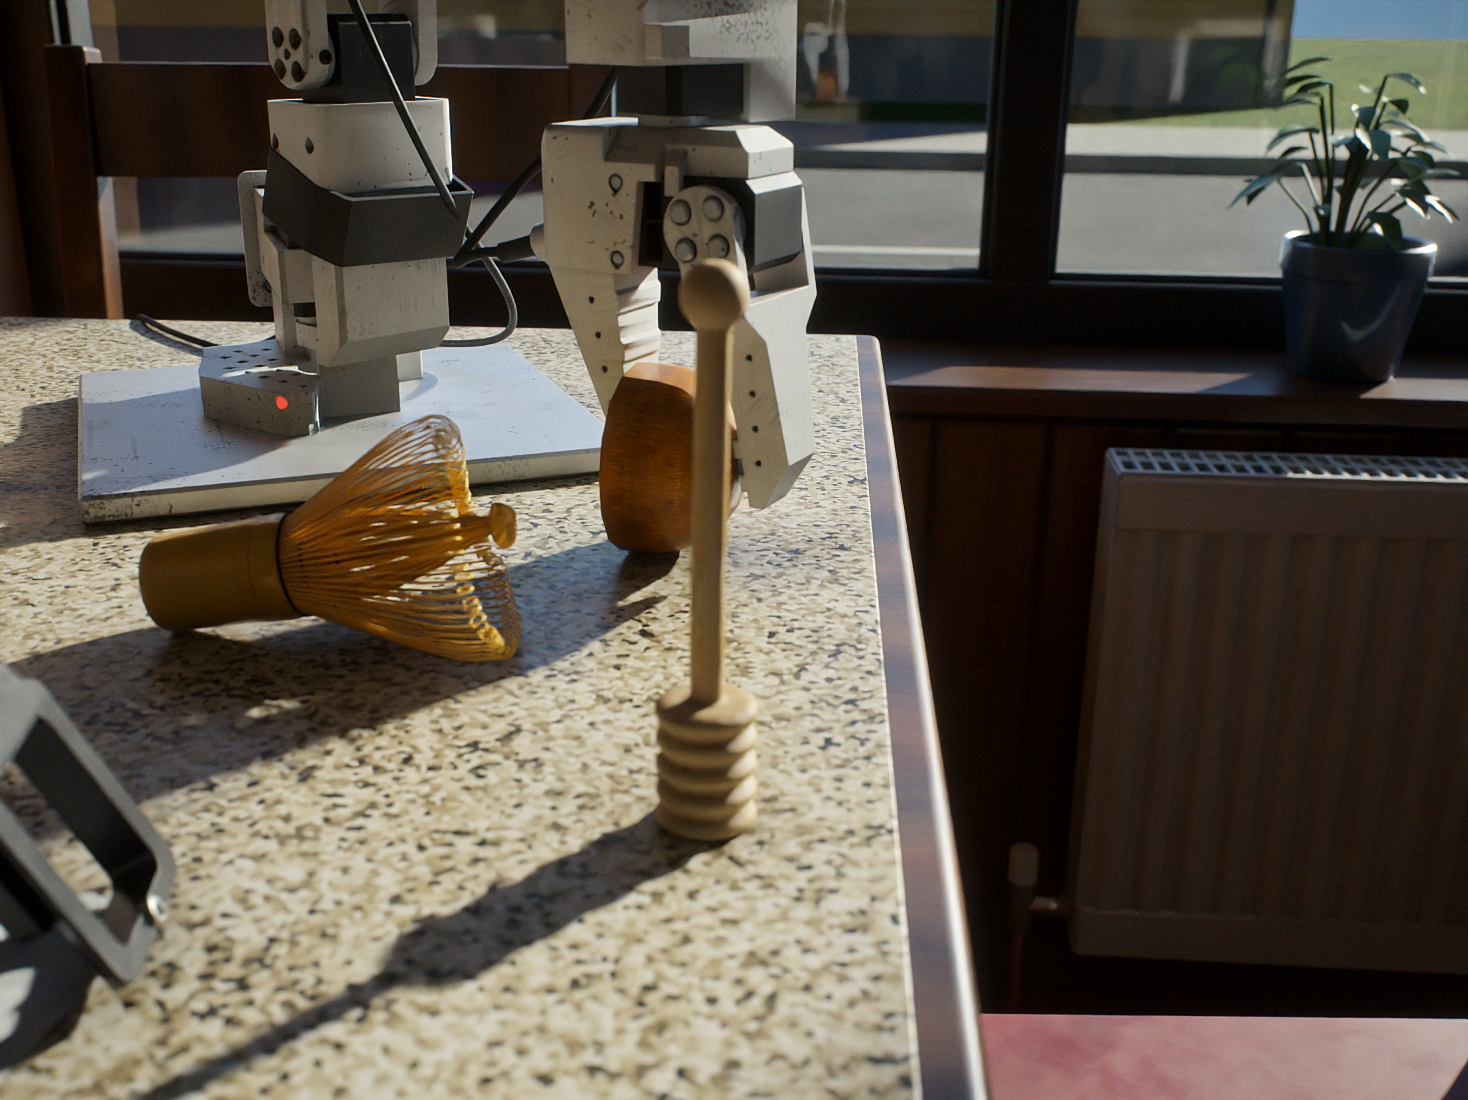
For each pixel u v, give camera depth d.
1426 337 1.393
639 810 0.311
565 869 0.289
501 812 0.309
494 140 1.060
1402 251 1.229
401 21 0.509
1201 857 1.275
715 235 0.402
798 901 0.280
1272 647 1.208
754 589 0.428
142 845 0.271
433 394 0.593
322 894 0.280
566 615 0.408
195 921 0.272
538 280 1.435
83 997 0.251
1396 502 1.161
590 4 0.395
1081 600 1.329
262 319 1.467
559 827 0.304
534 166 0.457
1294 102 1.249
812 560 0.450
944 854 0.299
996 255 1.399
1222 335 1.406
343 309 0.516
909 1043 0.242
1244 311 1.397
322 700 0.357
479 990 0.254
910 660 0.386
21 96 1.412
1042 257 1.397
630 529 0.434
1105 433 1.278
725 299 0.267
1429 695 1.212
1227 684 1.222
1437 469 1.186
